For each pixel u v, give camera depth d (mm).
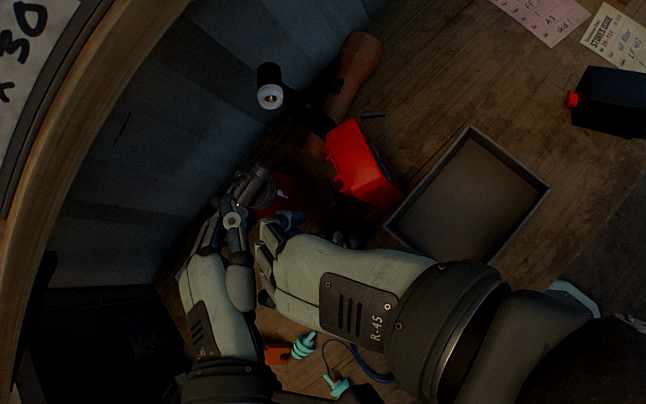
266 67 230
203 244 208
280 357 420
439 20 406
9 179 86
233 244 209
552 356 82
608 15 309
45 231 103
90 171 315
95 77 82
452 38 396
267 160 480
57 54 73
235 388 150
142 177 384
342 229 365
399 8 432
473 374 91
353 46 388
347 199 423
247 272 201
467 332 98
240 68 376
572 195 318
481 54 378
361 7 461
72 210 347
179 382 511
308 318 156
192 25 283
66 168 95
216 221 224
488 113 367
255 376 161
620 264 965
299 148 461
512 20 366
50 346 469
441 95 393
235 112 465
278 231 181
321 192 438
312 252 152
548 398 71
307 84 479
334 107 405
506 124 357
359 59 389
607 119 275
